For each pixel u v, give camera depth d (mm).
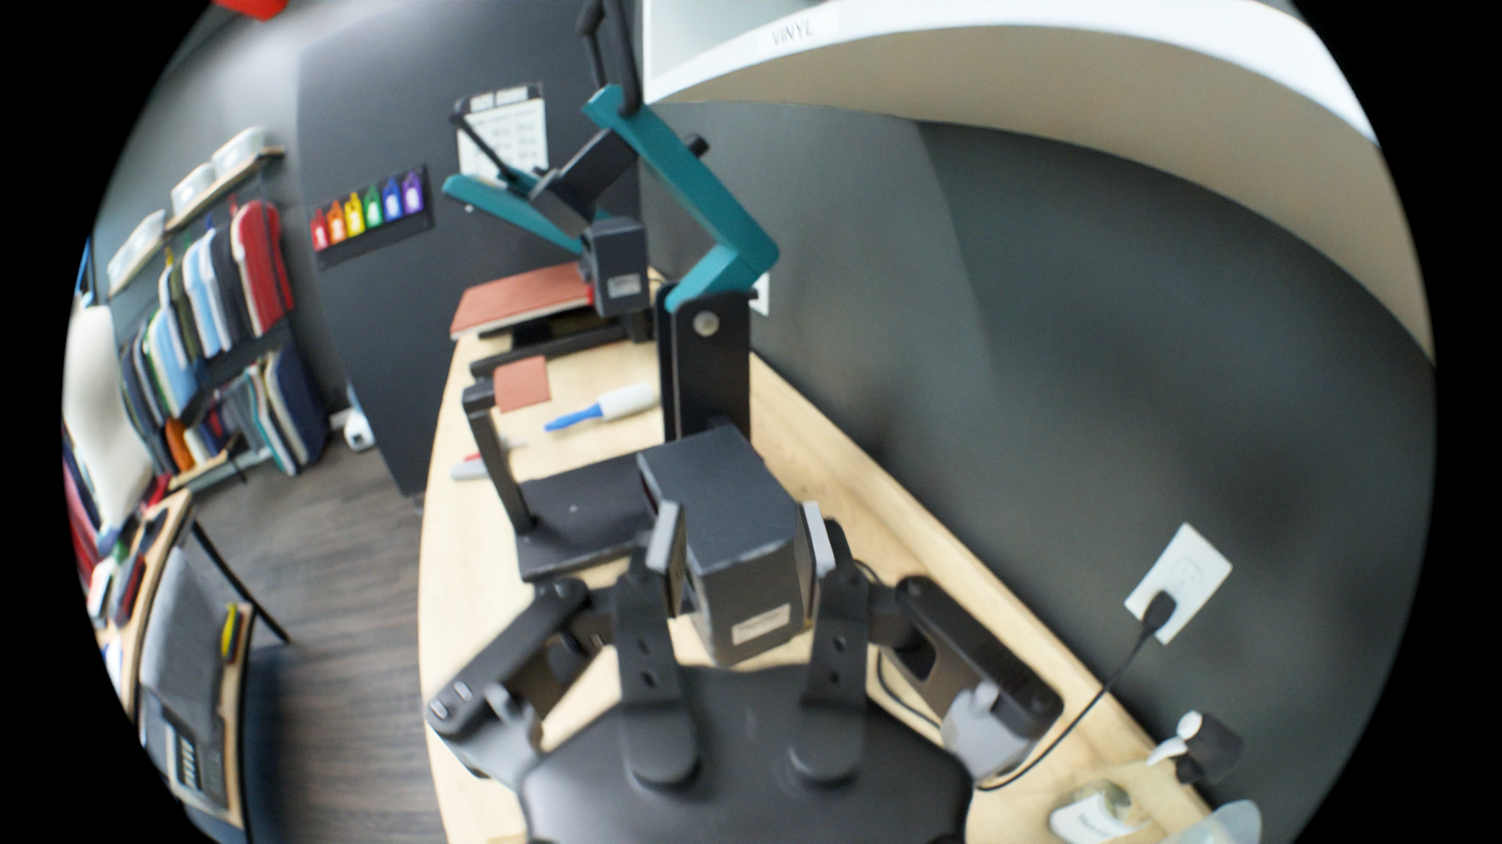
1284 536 153
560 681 98
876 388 649
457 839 246
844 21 109
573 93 1198
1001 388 442
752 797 58
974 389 479
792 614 442
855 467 688
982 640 88
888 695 431
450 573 559
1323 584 101
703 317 522
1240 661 178
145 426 789
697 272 556
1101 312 307
